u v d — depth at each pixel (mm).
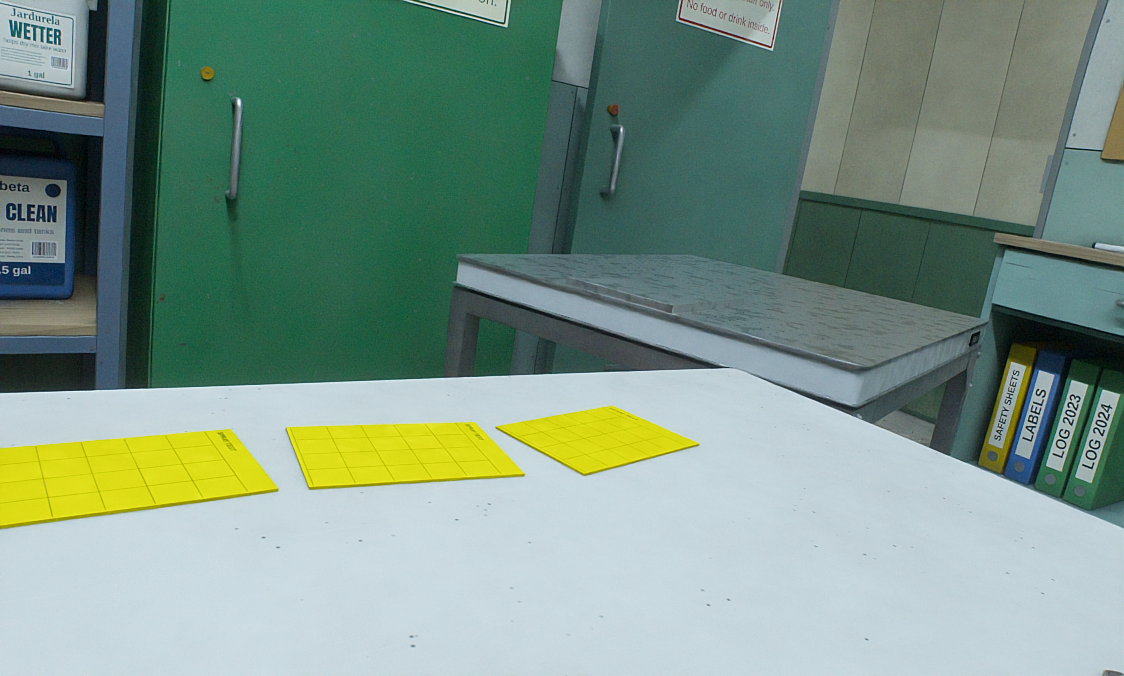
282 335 1678
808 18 2546
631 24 2188
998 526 441
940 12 3804
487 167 1843
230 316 1608
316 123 1601
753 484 449
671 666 270
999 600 352
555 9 1833
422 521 344
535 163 1912
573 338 1264
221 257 1568
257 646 246
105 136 1356
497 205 1884
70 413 397
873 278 4124
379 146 1686
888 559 379
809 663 283
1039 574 386
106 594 258
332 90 1601
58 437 368
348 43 1594
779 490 446
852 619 318
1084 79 1912
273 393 474
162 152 1458
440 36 1697
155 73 1526
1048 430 1715
